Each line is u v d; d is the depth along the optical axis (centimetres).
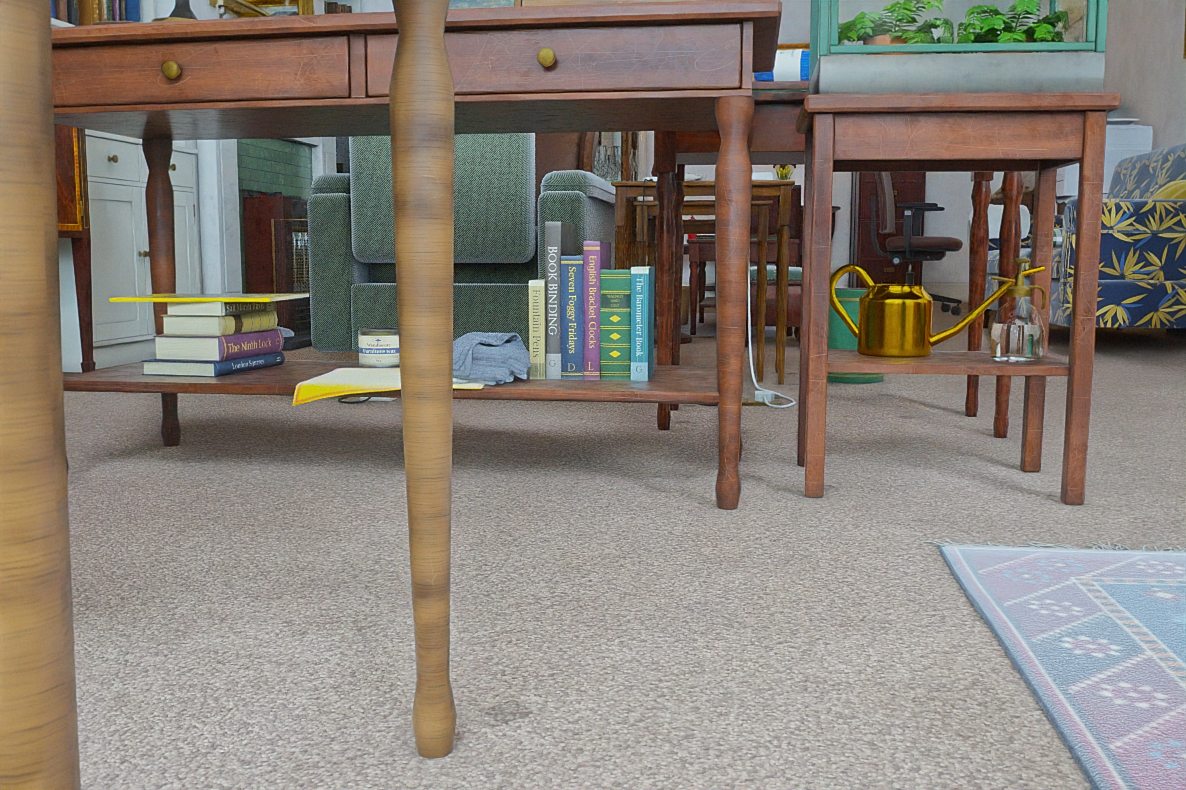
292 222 481.8
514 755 83.6
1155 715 88.7
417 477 79.7
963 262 895.2
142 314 390.2
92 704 92.4
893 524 155.5
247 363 192.2
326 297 314.0
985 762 82.0
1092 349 163.2
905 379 337.2
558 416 259.5
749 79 154.7
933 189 890.9
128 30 164.2
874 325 180.9
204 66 165.9
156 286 213.1
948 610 117.6
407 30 75.6
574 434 233.6
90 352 337.2
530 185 298.8
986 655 104.2
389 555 139.4
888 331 179.5
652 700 94.0
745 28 153.8
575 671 100.6
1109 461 202.7
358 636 109.7
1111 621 112.0
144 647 106.1
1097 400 288.6
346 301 313.4
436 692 82.3
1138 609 115.8
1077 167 598.0
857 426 244.6
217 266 441.2
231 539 146.9
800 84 221.0
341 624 113.2
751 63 154.4
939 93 160.5
